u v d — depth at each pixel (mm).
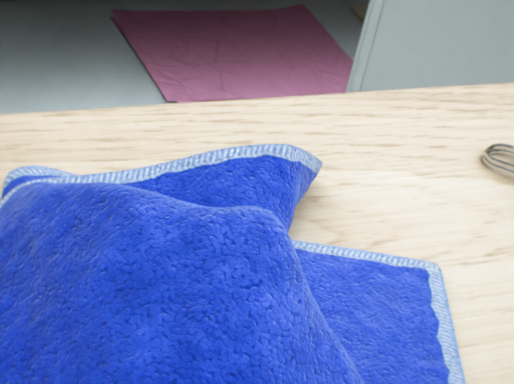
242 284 327
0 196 406
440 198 454
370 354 377
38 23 2102
